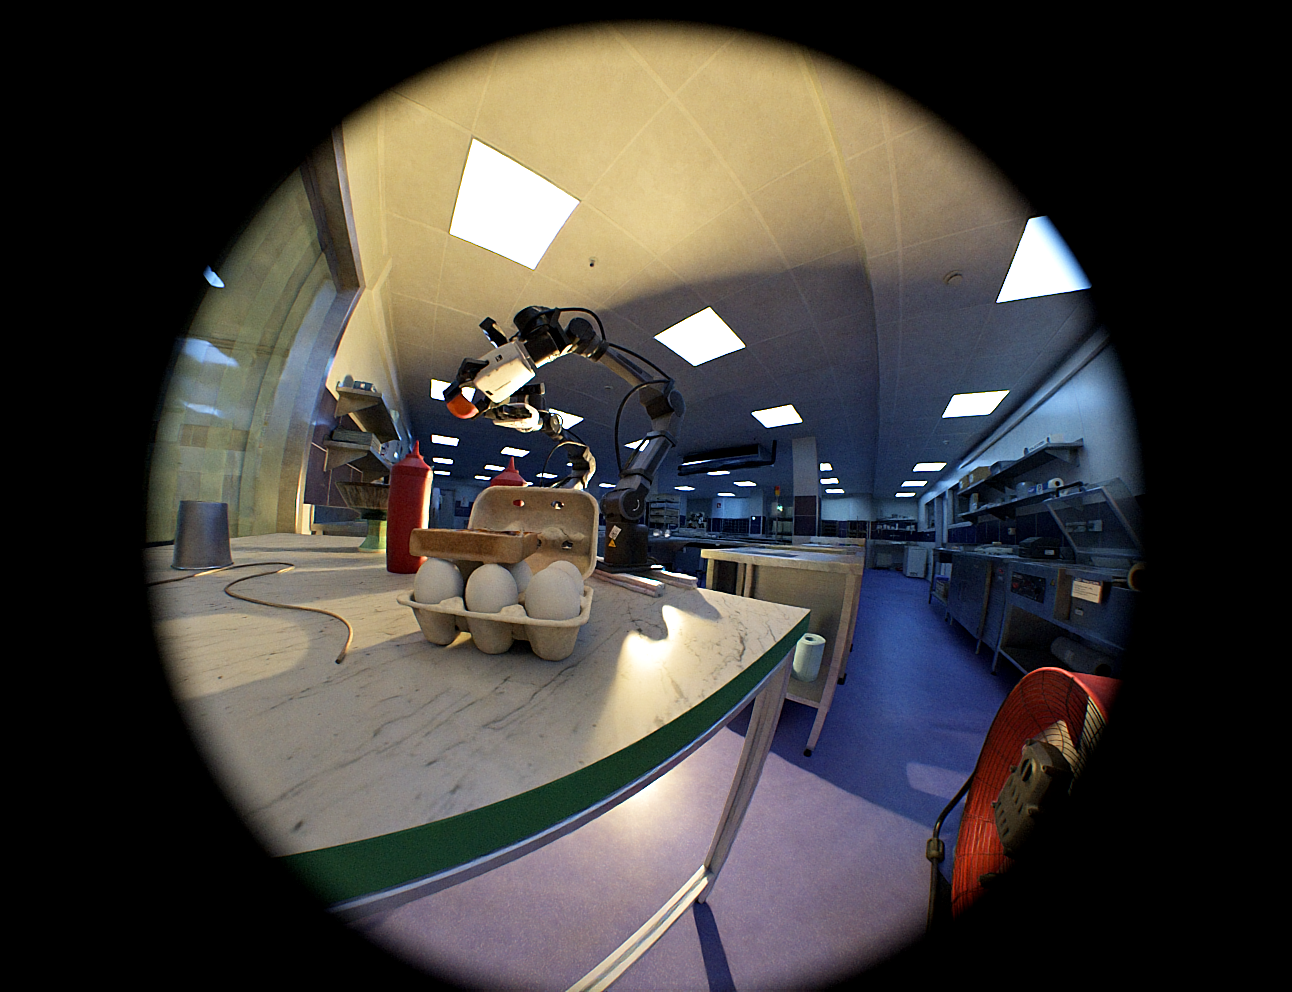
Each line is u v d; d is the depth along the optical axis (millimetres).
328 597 172
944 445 2449
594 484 8637
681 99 310
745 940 184
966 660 1119
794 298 1279
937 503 4160
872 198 446
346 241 436
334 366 762
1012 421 1215
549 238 964
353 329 815
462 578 182
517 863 352
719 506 11966
